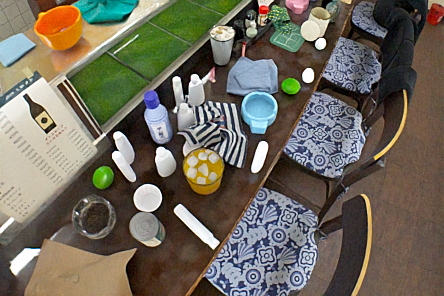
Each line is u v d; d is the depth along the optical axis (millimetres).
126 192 633
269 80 955
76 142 618
